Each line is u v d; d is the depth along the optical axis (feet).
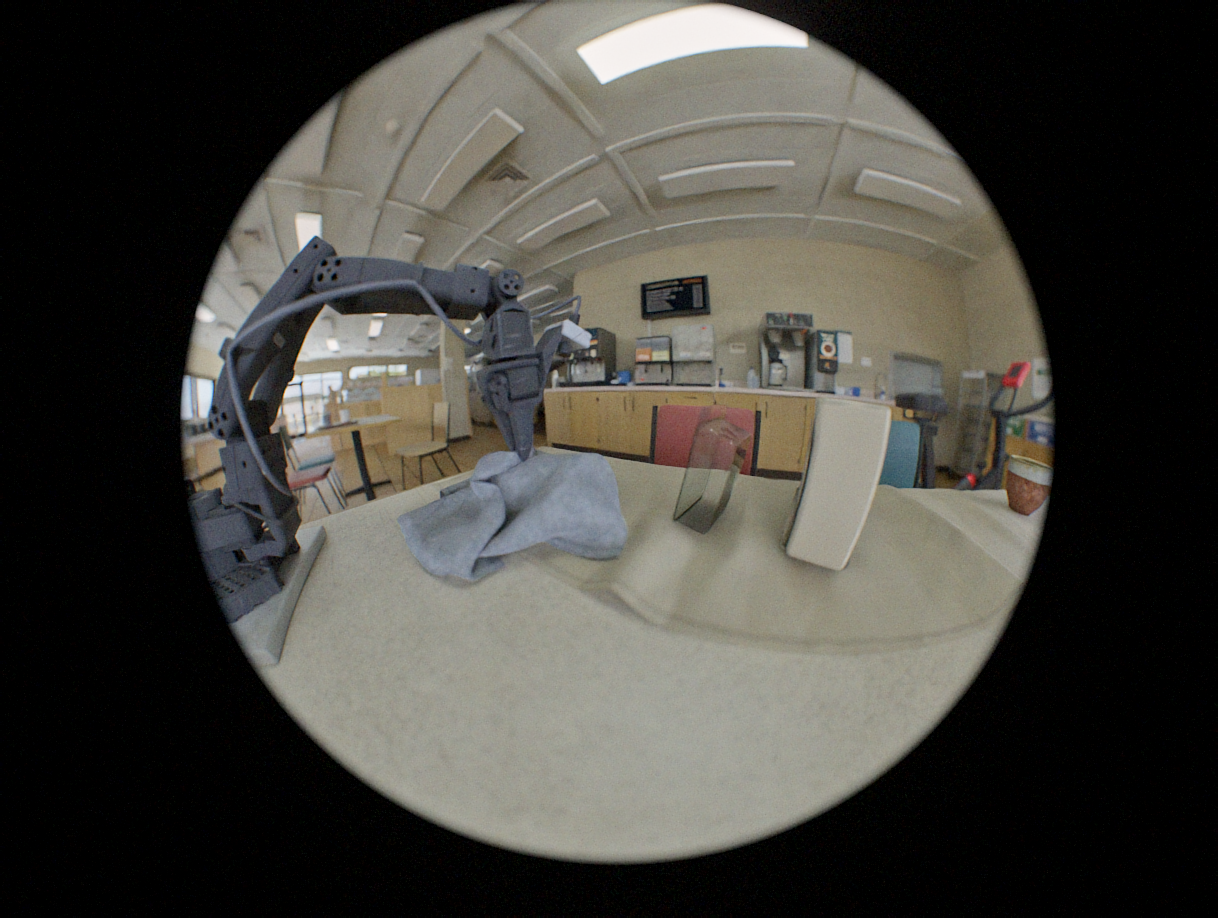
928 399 1.193
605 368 9.136
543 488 0.570
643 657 0.243
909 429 1.116
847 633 0.170
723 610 0.315
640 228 7.019
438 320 14.332
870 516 0.456
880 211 2.185
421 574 0.346
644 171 4.029
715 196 4.712
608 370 9.372
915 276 3.058
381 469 6.442
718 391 6.621
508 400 0.587
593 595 0.381
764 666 0.185
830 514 0.329
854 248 4.427
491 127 1.783
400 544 0.418
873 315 4.824
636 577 0.388
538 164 3.483
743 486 0.786
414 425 9.753
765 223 5.410
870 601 0.201
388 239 4.191
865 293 4.780
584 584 0.402
